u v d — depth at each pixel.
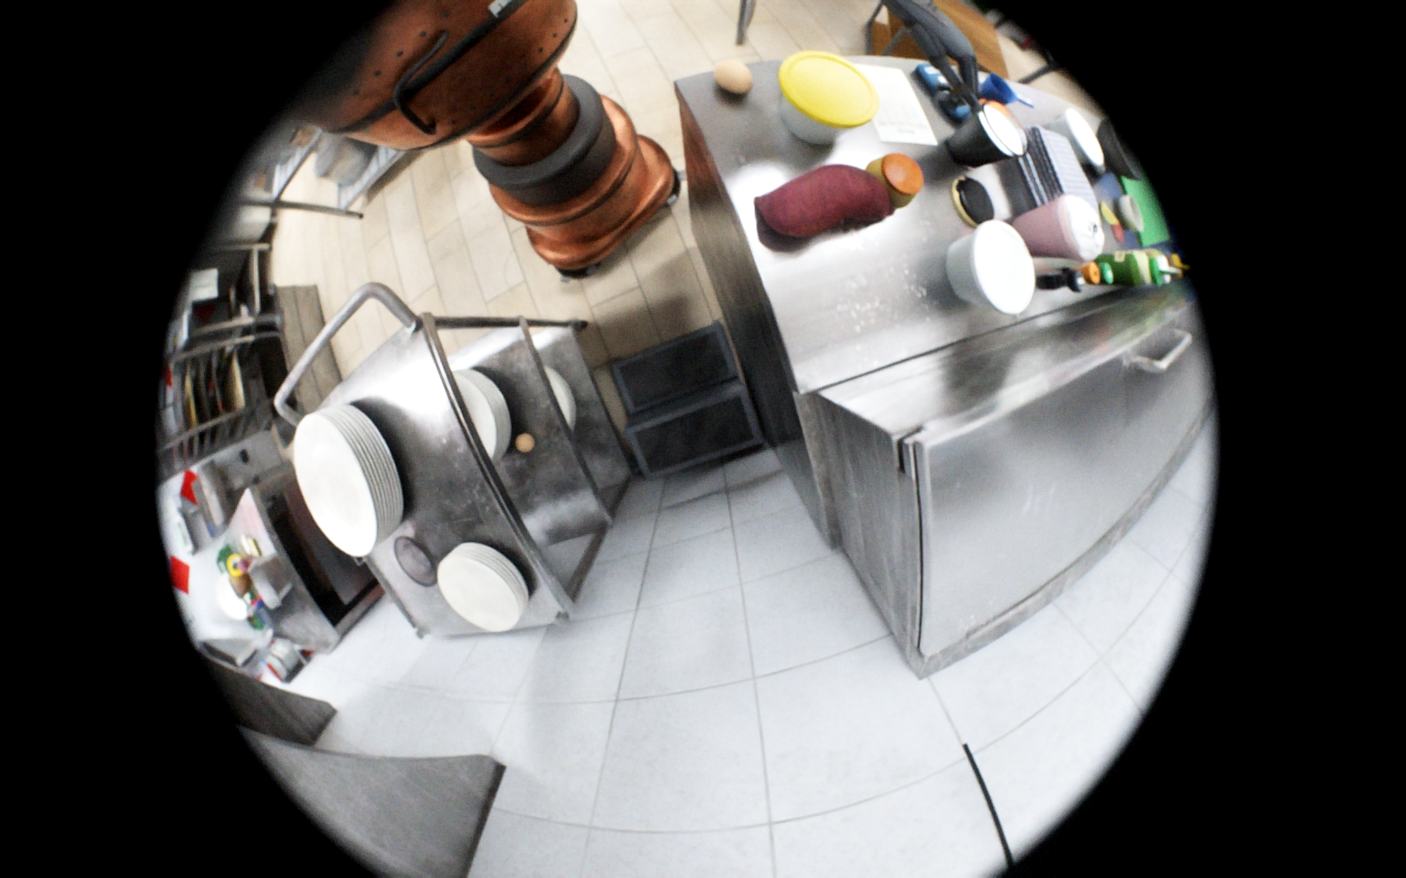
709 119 0.322
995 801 0.116
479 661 0.584
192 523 0.584
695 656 0.473
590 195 0.681
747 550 0.680
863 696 0.314
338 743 0.324
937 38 0.095
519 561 0.543
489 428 0.713
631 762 0.325
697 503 0.960
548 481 0.860
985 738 0.186
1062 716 0.140
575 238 0.874
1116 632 0.155
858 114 0.250
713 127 0.325
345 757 0.142
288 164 0.443
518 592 0.514
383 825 0.116
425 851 0.130
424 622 0.625
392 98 0.154
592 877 0.170
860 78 0.231
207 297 0.523
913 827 0.143
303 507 0.844
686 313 1.223
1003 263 0.285
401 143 0.250
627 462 1.186
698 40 0.845
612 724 0.390
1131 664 0.106
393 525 0.495
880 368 0.409
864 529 0.379
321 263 1.141
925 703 0.265
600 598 0.693
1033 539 0.215
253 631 0.860
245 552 0.692
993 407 0.194
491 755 0.354
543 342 1.077
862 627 0.407
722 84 0.286
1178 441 0.165
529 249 1.163
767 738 0.312
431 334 0.439
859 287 0.378
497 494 0.504
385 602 0.995
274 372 0.983
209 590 0.590
